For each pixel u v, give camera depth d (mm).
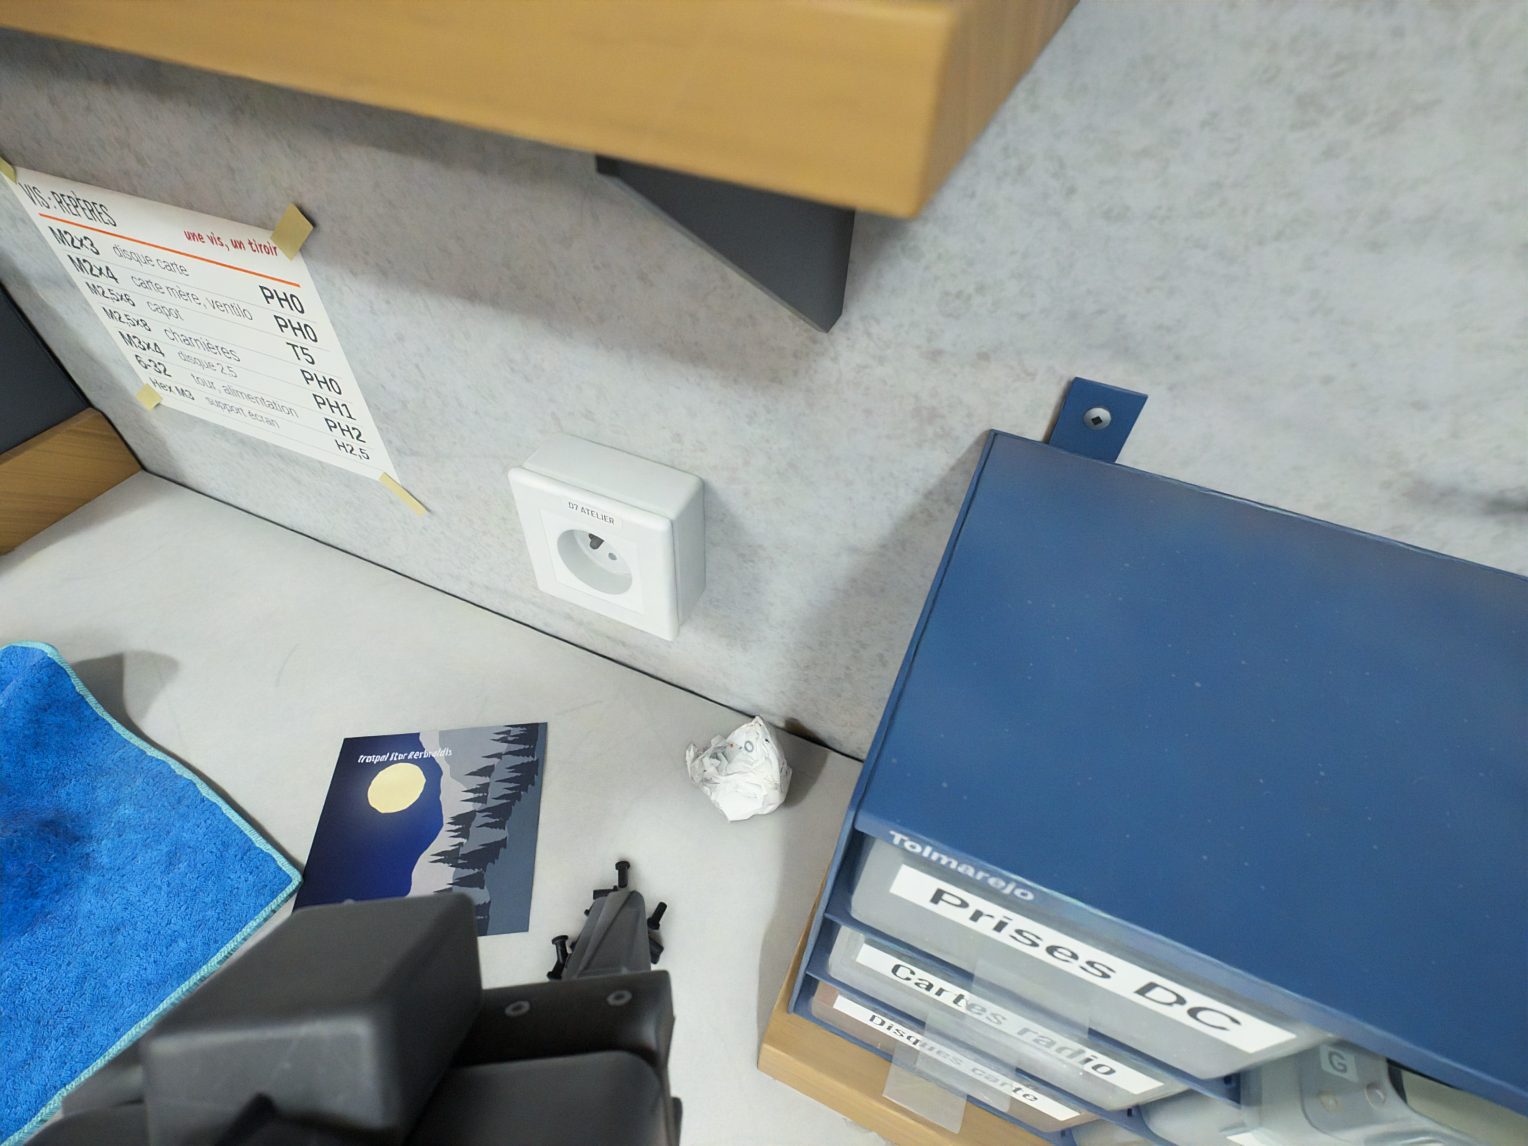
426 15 81
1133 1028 190
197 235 358
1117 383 228
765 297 257
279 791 406
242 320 391
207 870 371
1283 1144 183
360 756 421
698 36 71
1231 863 151
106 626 476
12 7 105
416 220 298
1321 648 191
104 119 333
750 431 301
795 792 418
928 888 168
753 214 154
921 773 162
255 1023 95
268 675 456
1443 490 210
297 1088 94
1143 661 186
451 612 495
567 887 378
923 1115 275
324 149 293
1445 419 198
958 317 234
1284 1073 181
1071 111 186
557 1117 101
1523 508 205
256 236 341
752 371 281
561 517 327
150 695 443
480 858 385
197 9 92
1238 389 215
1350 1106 176
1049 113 188
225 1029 94
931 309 236
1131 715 175
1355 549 217
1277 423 216
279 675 456
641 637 448
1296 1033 186
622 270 274
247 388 435
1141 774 164
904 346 248
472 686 457
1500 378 187
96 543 524
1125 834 155
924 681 179
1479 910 147
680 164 80
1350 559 214
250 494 538
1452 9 149
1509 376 186
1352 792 163
